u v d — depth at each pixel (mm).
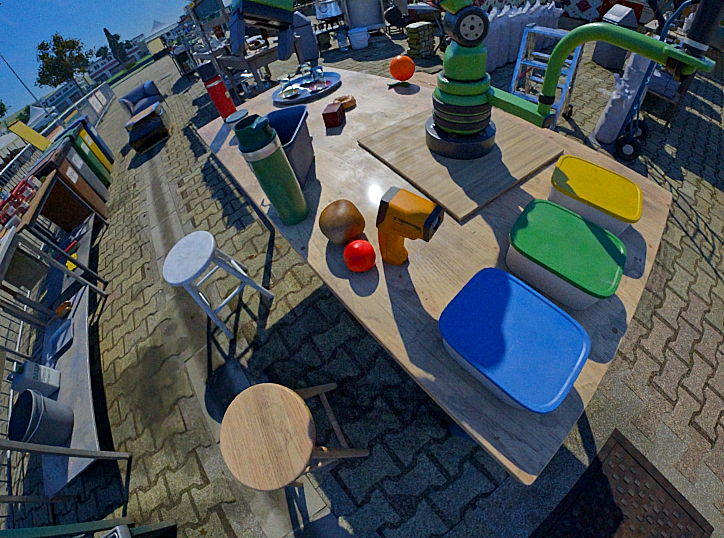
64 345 1174
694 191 1299
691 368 783
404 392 1031
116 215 2348
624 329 327
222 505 840
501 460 276
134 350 1340
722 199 1206
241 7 302
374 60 3457
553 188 442
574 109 2039
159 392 1165
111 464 950
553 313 304
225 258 1340
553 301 379
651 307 984
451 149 573
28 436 658
